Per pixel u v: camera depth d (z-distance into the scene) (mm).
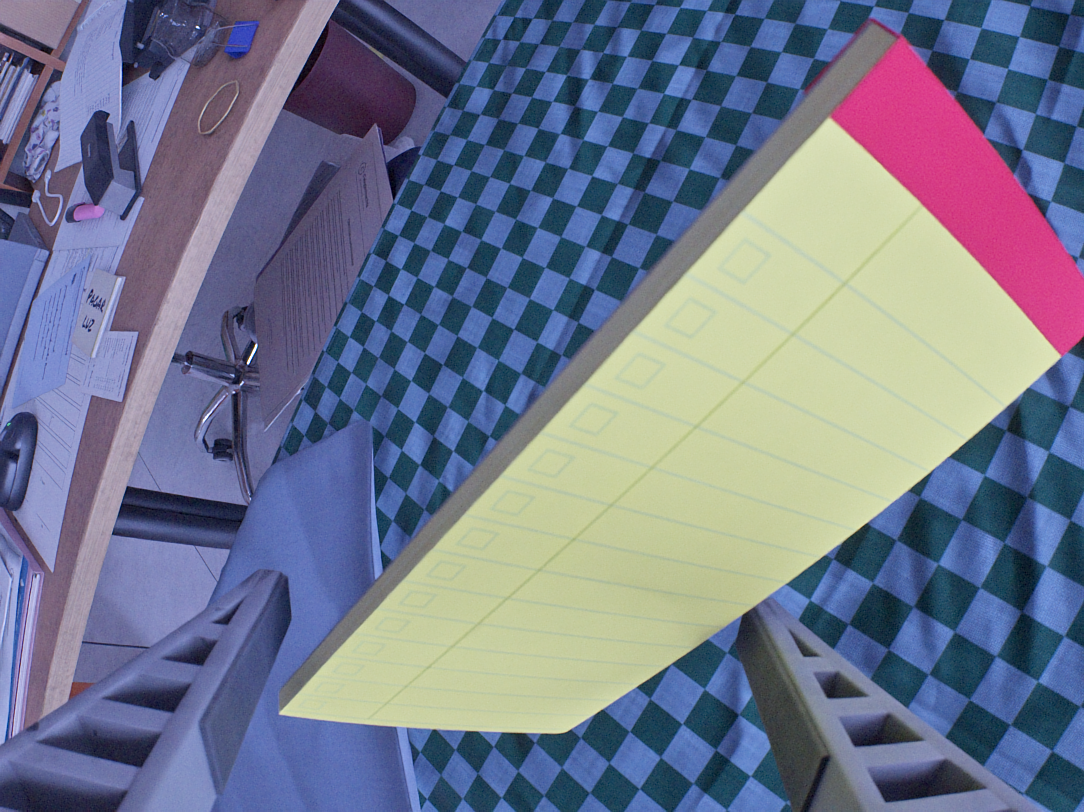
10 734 585
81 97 827
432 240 323
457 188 321
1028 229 62
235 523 1034
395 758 260
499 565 83
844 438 80
